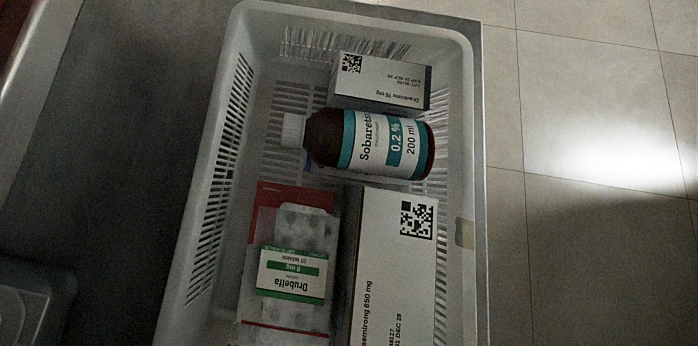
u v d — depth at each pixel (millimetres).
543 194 1165
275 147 346
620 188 1177
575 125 1242
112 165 341
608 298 1073
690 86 1298
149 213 328
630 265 1103
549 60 1319
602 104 1269
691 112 1266
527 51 1329
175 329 234
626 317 1058
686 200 1169
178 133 352
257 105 359
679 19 1386
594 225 1138
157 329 225
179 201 332
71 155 343
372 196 253
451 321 240
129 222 325
